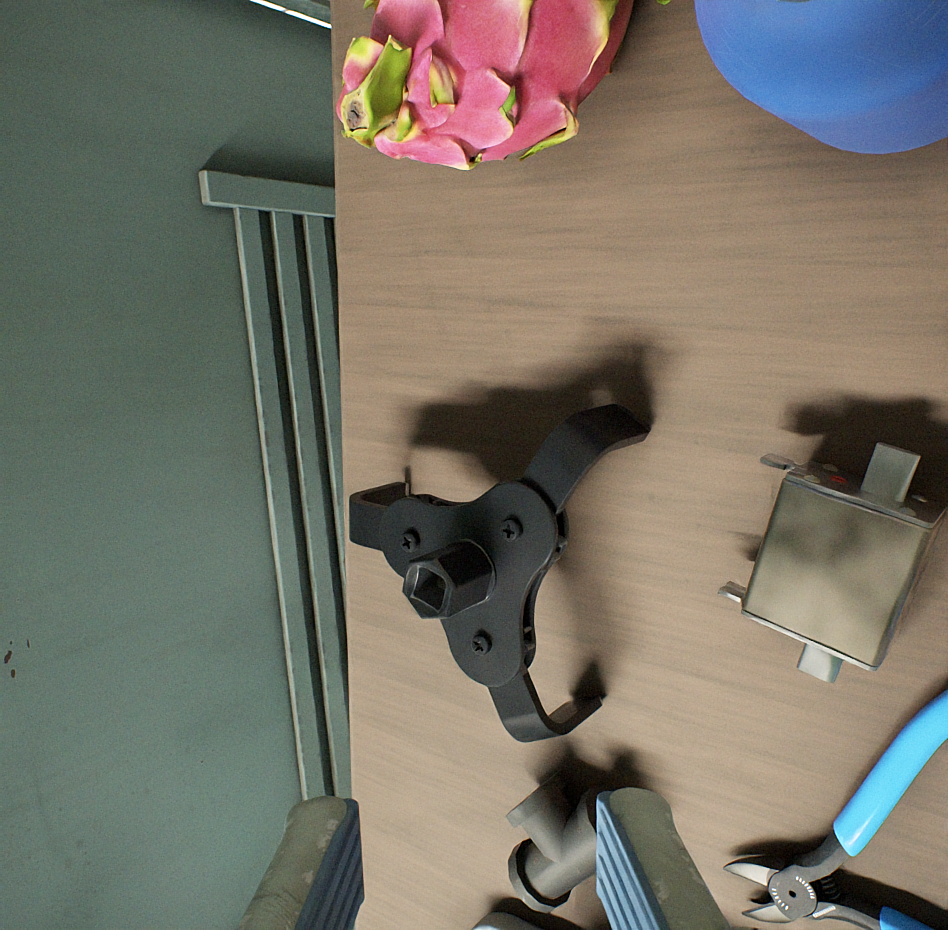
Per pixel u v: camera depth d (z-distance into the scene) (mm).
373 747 444
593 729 364
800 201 284
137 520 607
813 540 269
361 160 387
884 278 273
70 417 567
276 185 694
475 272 362
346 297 405
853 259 278
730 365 306
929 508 265
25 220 541
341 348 413
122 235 595
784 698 314
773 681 315
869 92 203
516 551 312
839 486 269
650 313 320
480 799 407
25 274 542
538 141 295
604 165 321
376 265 392
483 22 255
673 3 297
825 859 304
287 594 712
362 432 413
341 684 764
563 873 352
